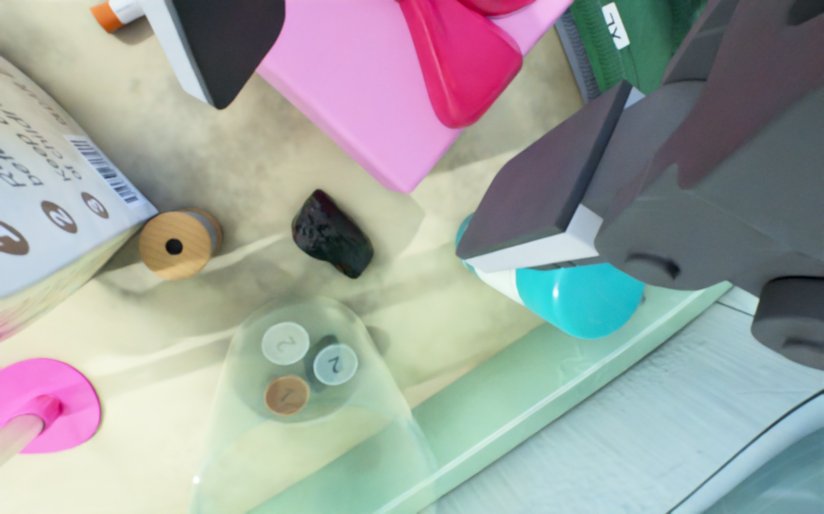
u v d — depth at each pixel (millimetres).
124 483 236
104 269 209
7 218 100
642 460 195
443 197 251
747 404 189
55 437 217
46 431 215
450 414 256
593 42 227
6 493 220
